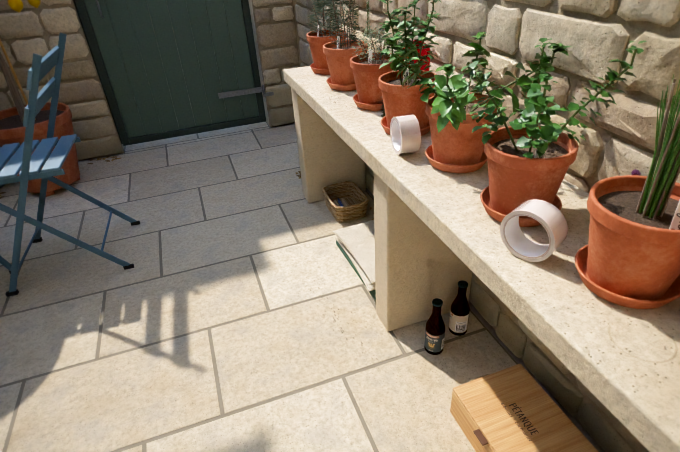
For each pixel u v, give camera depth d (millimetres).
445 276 1451
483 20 1178
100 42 2548
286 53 2912
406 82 1182
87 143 2779
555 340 657
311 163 2119
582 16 900
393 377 1344
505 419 1104
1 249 2033
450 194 984
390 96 1207
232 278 1772
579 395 1154
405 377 1342
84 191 2467
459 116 935
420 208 982
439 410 1245
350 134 1310
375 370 1368
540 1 978
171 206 2277
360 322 1538
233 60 2839
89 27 2486
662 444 520
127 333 1554
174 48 2688
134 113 2790
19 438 1242
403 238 1309
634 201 684
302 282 1730
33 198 2431
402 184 1043
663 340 620
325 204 2211
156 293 1722
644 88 799
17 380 1411
